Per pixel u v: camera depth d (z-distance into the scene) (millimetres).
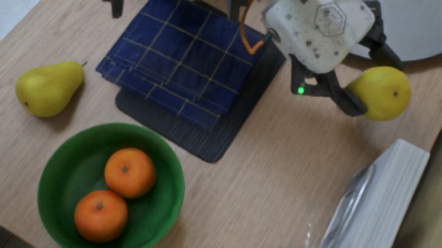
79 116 685
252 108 701
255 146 683
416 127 709
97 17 749
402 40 764
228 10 366
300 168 675
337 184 669
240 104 702
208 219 639
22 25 735
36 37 729
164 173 636
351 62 746
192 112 690
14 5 933
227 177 663
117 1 344
